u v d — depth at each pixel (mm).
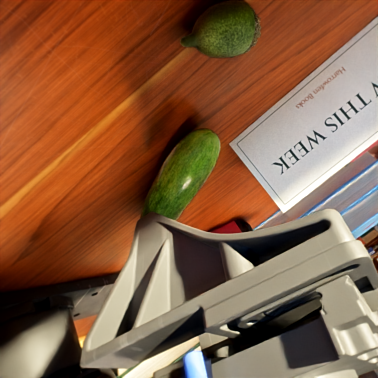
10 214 151
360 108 198
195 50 137
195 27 117
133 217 219
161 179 176
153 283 106
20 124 118
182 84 148
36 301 216
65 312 230
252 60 162
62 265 216
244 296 73
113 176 172
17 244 171
